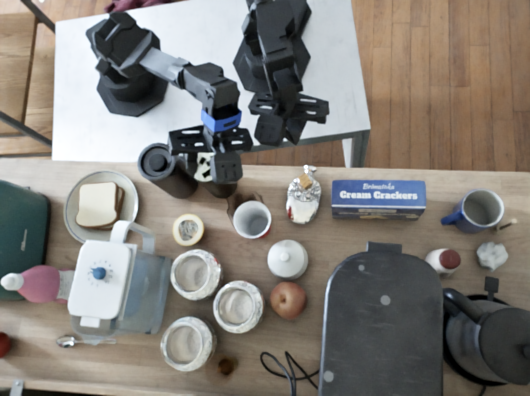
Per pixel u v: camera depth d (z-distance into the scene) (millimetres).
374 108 2018
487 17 2054
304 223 1036
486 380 908
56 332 1065
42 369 1048
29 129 1687
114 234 902
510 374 739
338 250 1025
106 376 1025
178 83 784
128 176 1141
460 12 2078
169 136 782
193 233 1034
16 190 1026
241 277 1039
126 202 1115
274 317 1007
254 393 974
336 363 682
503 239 985
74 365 1041
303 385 965
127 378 1017
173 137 783
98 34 878
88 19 1380
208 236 1074
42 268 960
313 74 1236
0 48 1777
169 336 929
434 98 1992
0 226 968
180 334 1012
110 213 1087
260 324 1007
